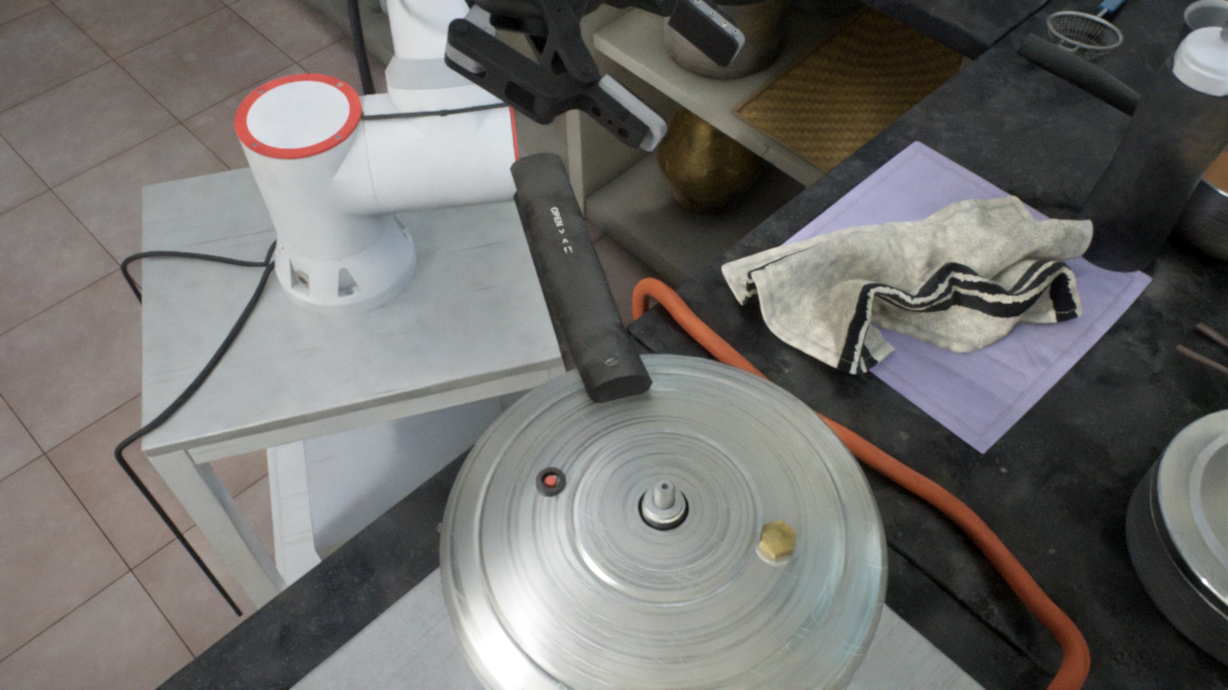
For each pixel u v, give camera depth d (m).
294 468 1.537
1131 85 1.090
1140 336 0.894
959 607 0.749
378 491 1.398
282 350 1.066
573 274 0.587
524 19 0.486
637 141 0.482
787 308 0.904
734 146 1.913
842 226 0.973
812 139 1.629
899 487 0.808
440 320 1.088
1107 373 0.871
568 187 0.636
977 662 0.725
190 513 1.103
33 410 1.869
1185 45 0.794
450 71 0.942
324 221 1.002
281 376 1.047
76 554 1.700
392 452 1.435
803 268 0.883
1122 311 0.908
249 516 1.736
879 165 1.024
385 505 1.385
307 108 0.971
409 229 1.167
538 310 1.095
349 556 0.778
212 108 2.358
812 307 0.901
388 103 0.978
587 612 0.456
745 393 0.533
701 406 0.521
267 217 1.180
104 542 1.712
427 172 0.974
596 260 0.598
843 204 0.991
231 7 2.584
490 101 0.970
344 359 1.059
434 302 1.103
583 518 0.478
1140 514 0.759
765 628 0.453
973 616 0.745
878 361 0.869
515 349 1.064
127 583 1.668
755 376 0.548
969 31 1.149
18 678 1.579
